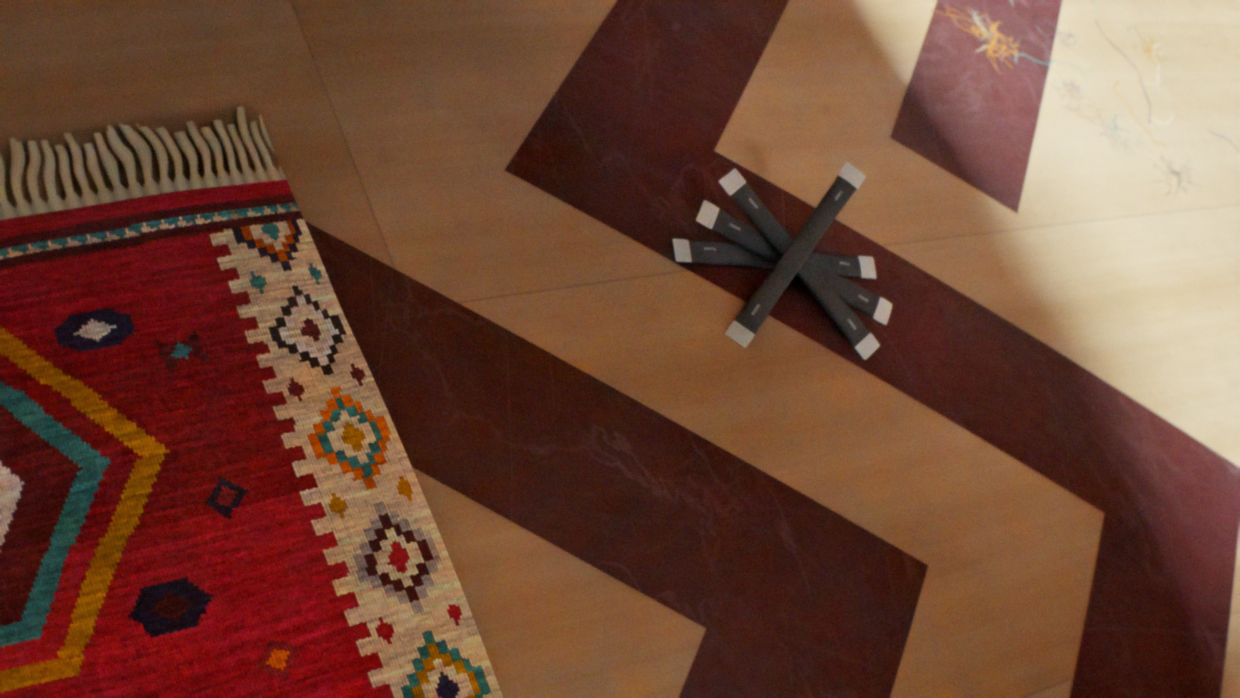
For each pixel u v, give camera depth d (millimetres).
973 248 676
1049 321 665
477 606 507
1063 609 577
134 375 514
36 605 460
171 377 517
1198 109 810
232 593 481
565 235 607
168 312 531
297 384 529
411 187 599
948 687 541
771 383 595
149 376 515
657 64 681
